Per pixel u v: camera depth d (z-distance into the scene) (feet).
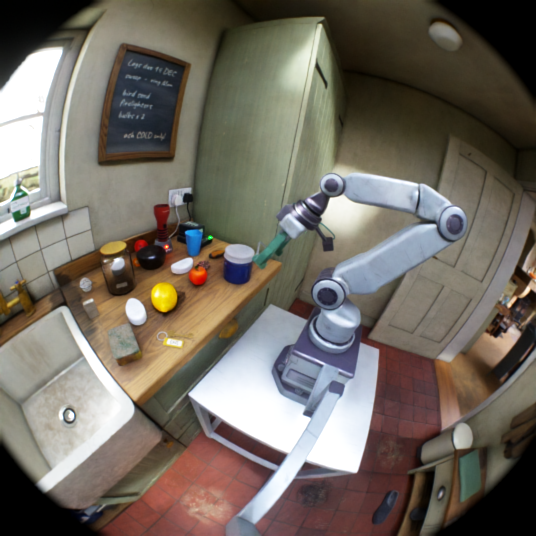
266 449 2.612
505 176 1.941
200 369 1.821
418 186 0.841
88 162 1.337
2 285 0.654
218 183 2.830
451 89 1.741
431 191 0.803
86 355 1.010
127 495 0.769
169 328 1.479
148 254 2.040
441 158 3.268
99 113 1.126
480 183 2.549
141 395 0.924
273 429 1.348
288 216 1.219
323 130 2.806
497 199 2.376
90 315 1.263
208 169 2.806
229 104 2.202
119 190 1.885
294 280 5.162
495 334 5.704
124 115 1.397
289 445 1.215
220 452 2.417
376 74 2.914
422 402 3.423
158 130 1.932
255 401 1.585
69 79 0.638
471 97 1.449
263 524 1.140
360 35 1.586
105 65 0.757
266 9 1.310
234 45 1.658
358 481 1.876
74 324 1.187
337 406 1.596
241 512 0.289
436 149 3.239
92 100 0.947
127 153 1.702
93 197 1.589
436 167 3.456
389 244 1.050
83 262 1.681
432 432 2.507
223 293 2.031
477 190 2.673
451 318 4.143
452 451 1.315
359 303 6.067
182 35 1.154
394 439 2.634
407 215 4.401
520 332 5.927
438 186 3.267
